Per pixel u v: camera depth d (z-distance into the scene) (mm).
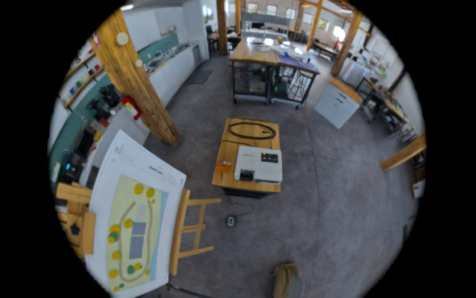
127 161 342
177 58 2117
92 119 990
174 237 556
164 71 1878
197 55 2958
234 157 888
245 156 780
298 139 1930
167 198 561
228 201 1485
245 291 904
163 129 1471
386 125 2412
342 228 1207
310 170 1668
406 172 1467
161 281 362
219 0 1783
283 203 1461
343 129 2095
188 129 2028
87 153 807
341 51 2536
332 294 661
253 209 1437
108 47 346
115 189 282
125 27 358
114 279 137
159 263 403
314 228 1270
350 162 1716
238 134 978
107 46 333
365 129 2162
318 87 2870
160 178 520
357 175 1588
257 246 1214
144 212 402
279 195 1513
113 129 1119
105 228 206
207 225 1337
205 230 1306
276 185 790
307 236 1229
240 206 1456
